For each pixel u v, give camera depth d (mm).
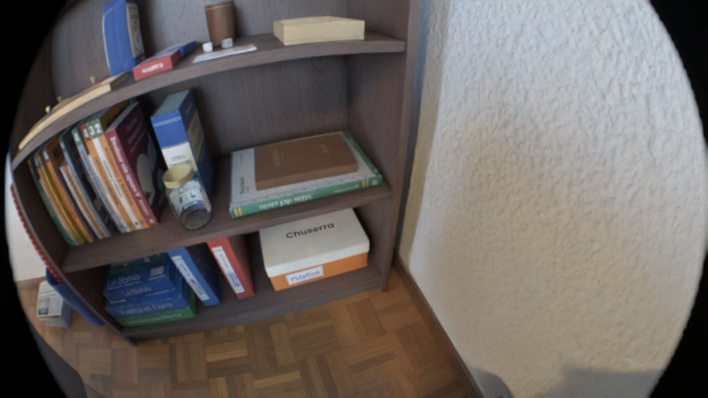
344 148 633
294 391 591
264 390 585
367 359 668
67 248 414
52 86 338
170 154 452
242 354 659
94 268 524
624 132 187
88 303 447
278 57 347
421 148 603
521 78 305
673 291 126
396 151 527
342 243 731
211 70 322
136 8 349
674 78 95
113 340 601
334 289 744
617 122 193
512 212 383
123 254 429
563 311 302
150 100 531
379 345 700
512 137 352
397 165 539
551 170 299
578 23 194
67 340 514
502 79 338
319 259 708
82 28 315
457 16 375
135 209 455
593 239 250
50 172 310
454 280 582
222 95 605
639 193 181
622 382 174
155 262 596
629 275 198
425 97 536
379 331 733
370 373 637
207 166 587
